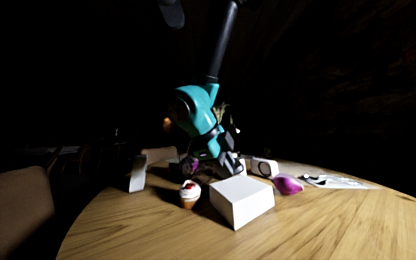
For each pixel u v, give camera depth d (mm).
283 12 1255
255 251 153
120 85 2968
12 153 2013
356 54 765
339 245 157
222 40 181
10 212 267
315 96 1082
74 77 2530
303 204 258
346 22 821
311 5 1061
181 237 178
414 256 136
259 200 233
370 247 151
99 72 2371
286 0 1140
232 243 166
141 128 6245
